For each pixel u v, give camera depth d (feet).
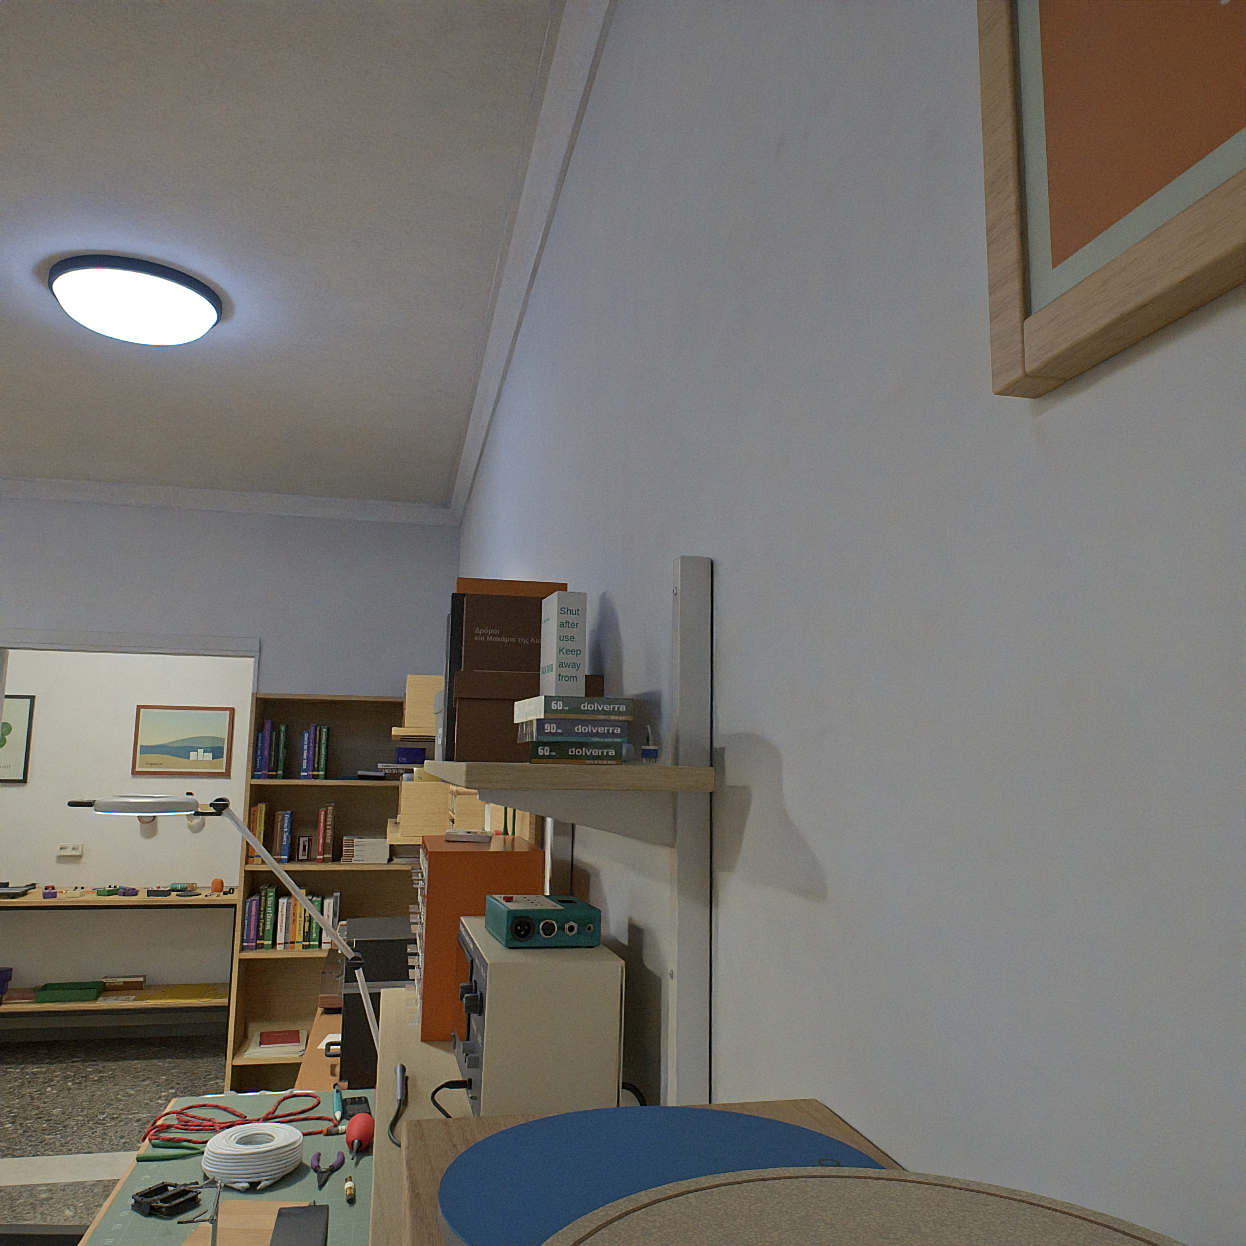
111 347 9.775
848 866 1.993
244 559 15.141
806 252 2.357
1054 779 1.386
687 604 2.909
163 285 8.166
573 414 5.579
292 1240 3.839
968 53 1.694
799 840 2.237
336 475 14.086
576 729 2.575
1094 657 1.318
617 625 4.201
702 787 2.482
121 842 20.303
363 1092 7.606
